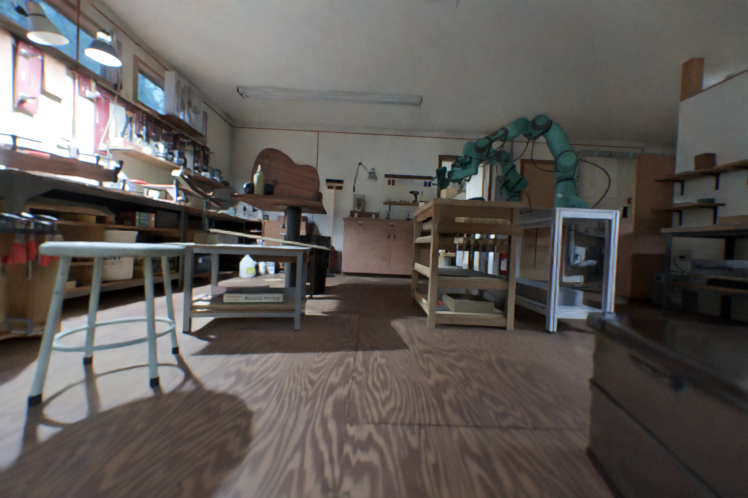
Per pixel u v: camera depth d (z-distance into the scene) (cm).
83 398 77.1
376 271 384.6
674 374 39.4
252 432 66.5
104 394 79.5
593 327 61.8
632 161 450.1
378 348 124.1
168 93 288.0
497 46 253.0
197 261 287.7
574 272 451.7
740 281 179.0
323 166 441.8
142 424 67.6
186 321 133.2
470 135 444.9
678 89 305.5
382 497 50.9
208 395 81.3
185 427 67.2
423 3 211.7
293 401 80.1
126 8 228.7
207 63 296.3
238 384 88.1
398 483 54.0
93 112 221.5
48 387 81.7
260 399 80.4
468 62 276.4
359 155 442.5
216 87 342.8
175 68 307.6
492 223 143.6
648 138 435.2
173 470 54.7
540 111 366.5
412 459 60.3
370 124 428.9
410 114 390.7
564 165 166.5
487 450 64.0
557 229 155.8
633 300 271.6
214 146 392.1
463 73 294.1
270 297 145.9
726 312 221.0
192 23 241.7
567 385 97.1
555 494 53.1
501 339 144.2
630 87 305.7
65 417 68.9
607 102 337.8
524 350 129.6
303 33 247.6
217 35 254.7
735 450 32.1
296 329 142.8
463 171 193.6
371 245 383.8
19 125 175.6
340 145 441.7
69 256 73.5
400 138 443.1
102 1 222.8
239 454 59.5
